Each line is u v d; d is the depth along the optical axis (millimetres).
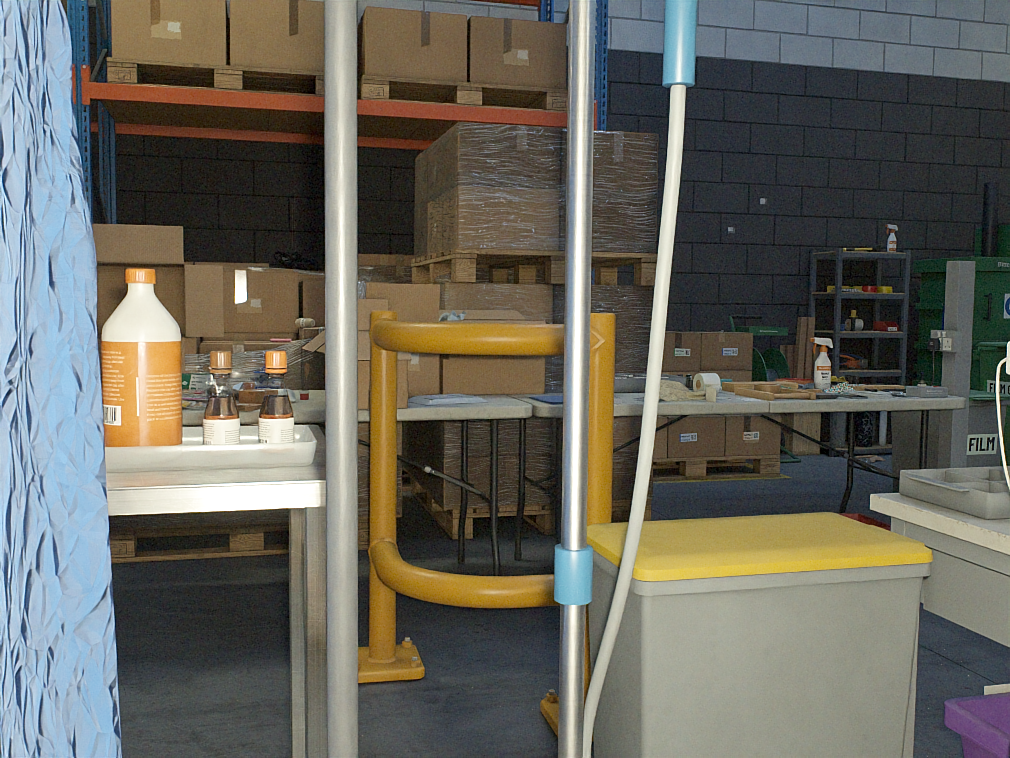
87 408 837
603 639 1103
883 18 7531
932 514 1656
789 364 7522
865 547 1510
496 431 3568
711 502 5516
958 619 1721
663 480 6178
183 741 2442
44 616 759
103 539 853
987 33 7782
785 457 7217
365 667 2862
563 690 907
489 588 2459
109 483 1035
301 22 5269
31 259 760
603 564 1539
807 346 7256
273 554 4268
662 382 3793
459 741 2458
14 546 681
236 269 4819
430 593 2496
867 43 7513
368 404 3307
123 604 3544
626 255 4618
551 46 5641
